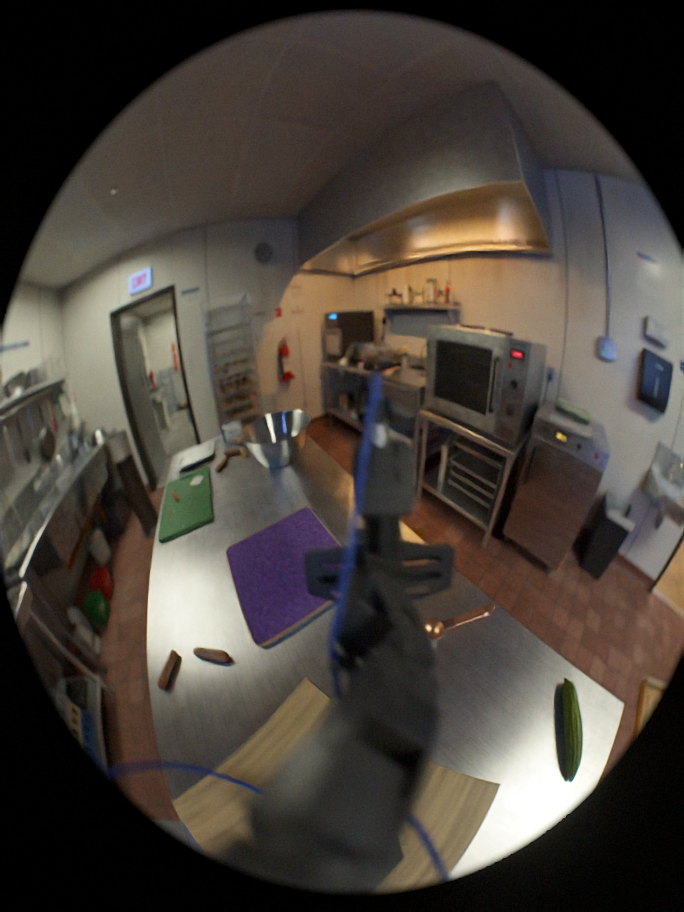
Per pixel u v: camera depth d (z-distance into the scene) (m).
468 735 0.184
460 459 1.805
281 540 0.562
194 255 1.727
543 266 1.072
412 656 0.093
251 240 2.071
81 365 1.142
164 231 1.286
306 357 3.120
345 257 2.771
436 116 0.524
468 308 1.842
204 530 0.585
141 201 0.653
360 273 2.917
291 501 0.700
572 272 0.876
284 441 0.763
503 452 1.222
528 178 0.478
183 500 0.680
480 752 0.153
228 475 0.832
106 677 0.430
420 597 0.200
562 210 0.687
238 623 0.371
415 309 2.397
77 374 1.123
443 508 1.951
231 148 0.708
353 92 0.451
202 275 1.895
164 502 0.665
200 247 1.730
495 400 1.219
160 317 4.278
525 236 1.067
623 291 0.539
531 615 0.989
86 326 1.051
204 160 0.692
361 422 2.882
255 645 0.339
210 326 2.196
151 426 2.543
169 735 0.135
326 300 2.985
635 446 0.743
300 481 0.786
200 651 0.287
